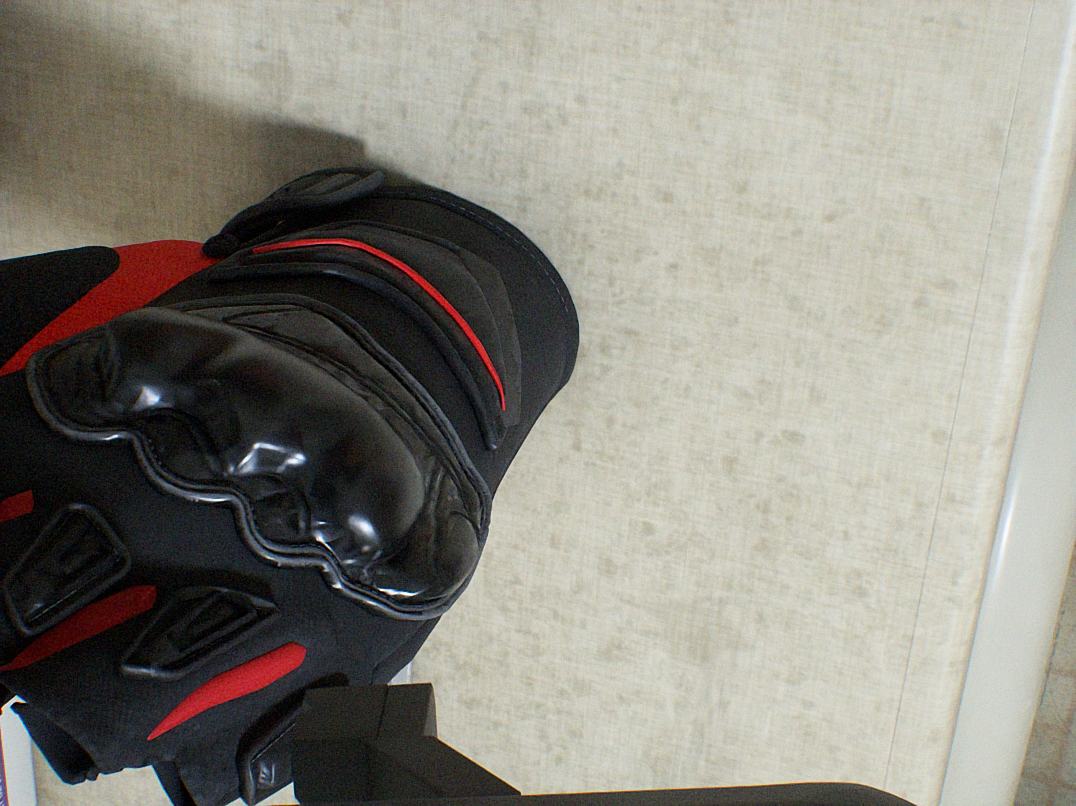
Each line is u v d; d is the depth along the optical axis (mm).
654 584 452
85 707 280
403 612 325
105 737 281
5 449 314
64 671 283
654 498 442
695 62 395
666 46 396
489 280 401
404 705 209
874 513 424
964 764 747
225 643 297
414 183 429
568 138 412
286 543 314
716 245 410
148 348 319
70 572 295
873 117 387
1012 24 370
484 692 482
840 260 402
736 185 403
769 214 403
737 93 395
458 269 394
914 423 412
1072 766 1492
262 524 313
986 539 421
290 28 423
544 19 402
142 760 287
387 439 327
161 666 289
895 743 447
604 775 480
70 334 359
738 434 427
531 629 469
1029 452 699
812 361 414
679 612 452
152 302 369
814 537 432
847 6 379
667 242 414
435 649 482
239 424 313
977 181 385
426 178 427
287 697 310
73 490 310
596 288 424
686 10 391
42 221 468
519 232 423
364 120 427
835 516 428
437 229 411
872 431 416
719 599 447
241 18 426
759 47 389
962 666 437
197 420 318
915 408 410
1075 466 706
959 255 393
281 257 380
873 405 413
